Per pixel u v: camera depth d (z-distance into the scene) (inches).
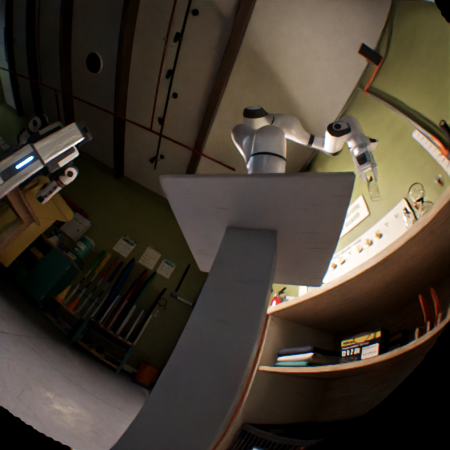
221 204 13.66
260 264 11.00
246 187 11.95
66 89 135.42
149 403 5.20
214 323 8.63
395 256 12.63
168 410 4.81
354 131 25.52
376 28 46.78
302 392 17.52
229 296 9.81
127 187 165.51
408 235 11.36
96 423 12.56
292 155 100.60
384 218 31.21
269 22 68.81
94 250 117.70
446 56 12.22
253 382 19.87
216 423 3.90
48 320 65.75
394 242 12.94
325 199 9.96
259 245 12.26
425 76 23.25
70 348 50.61
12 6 109.09
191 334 8.37
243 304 9.13
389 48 40.95
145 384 58.11
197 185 13.58
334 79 70.14
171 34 89.42
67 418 9.68
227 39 81.06
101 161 178.57
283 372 17.63
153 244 133.34
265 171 19.20
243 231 13.79
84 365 42.14
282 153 21.02
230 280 10.70
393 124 37.09
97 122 150.59
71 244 115.30
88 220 132.48
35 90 156.54
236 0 68.13
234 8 70.82
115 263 115.66
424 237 9.95
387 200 32.71
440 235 8.63
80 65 123.96
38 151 36.82
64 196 133.85
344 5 48.86
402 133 32.63
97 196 150.17
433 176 19.86
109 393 30.25
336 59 64.80
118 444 2.57
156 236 138.70
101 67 117.43
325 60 67.53
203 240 17.15
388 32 40.68
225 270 11.43
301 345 25.23
